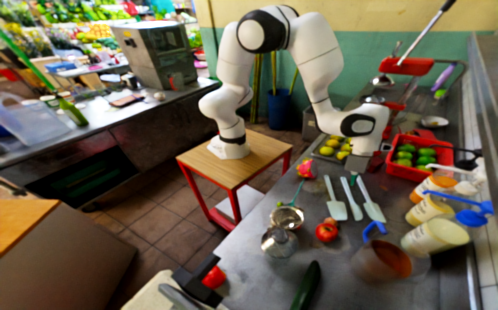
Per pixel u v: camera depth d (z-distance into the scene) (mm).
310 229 677
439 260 588
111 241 1193
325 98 668
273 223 620
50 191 1674
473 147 785
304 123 2252
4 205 878
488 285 437
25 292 792
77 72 2815
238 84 698
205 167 952
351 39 1810
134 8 5840
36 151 1183
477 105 367
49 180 1780
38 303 838
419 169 819
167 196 1832
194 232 1536
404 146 931
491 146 261
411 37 1616
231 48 588
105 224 1616
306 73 545
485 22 1405
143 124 1626
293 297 524
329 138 1102
